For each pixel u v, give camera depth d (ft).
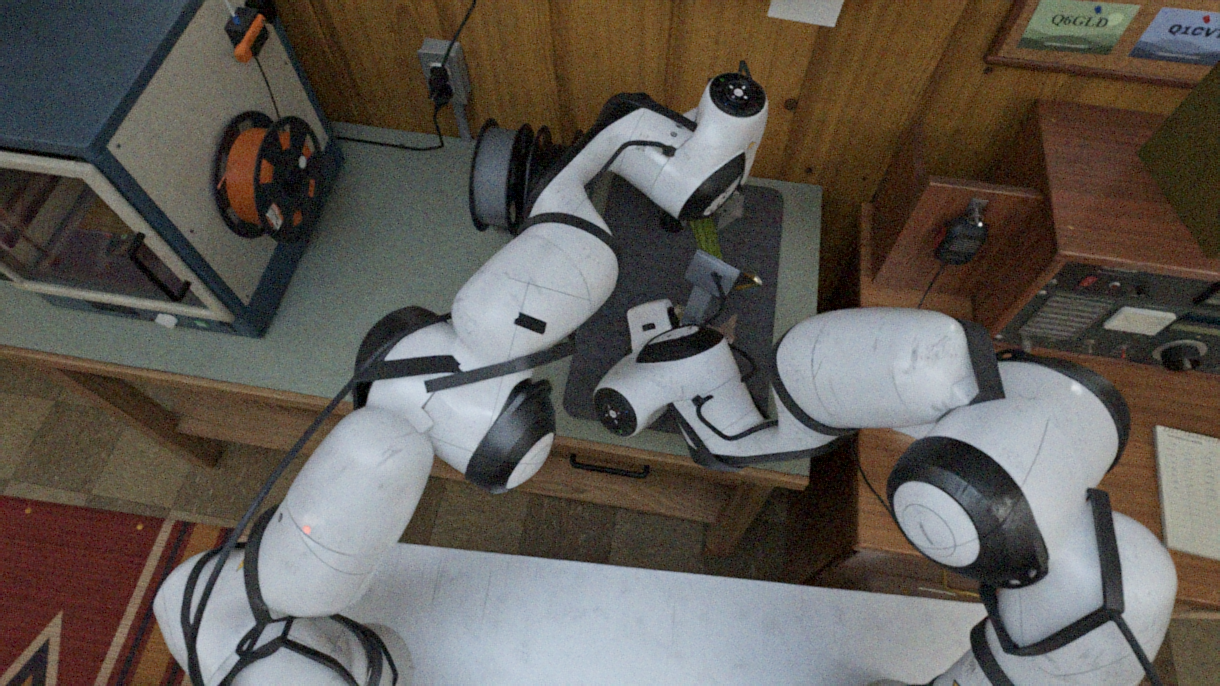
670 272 4.398
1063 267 3.500
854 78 3.984
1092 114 3.742
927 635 3.445
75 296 3.919
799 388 2.175
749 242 4.509
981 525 1.610
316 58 4.527
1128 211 3.440
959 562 1.692
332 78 4.657
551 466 5.656
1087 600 1.676
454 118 4.793
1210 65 3.511
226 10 3.425
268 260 4.082
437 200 4.666
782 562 6.011
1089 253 3.321
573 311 2.299
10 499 6.204
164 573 5.918
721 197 2.919
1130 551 1.677
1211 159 3.217
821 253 5.398
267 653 2.186
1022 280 3.732
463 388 2.225
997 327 4.008
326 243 4.499
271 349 4.142
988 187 3.588
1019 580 1.704
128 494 6.246
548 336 2.258
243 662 2.159
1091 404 1.815
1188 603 3.594
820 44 3.835
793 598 3.522
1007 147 4.225
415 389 2.232
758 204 4.653
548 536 6.101
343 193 4.689
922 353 1.861
